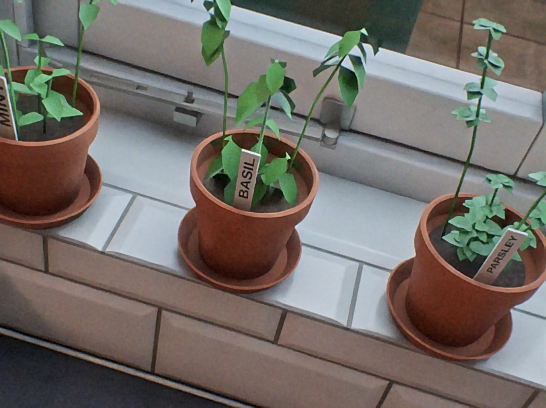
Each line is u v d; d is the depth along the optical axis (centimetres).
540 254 51.7
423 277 51.5
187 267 56.0
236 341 60.0
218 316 58.2
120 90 64.3
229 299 56.5
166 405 64.9
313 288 56.7
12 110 52.3
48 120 54.7
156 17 62.8
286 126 63.1
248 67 63.8
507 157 63.6
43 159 50.8
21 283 61.6
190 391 65.8
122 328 62.5
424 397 58.9
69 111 53.0
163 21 62.9
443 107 61.8
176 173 63.6
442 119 62.6
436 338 54.1
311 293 56.3
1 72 49.0
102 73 65.4
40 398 63.3
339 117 64.6
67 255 57.7
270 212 51.8
